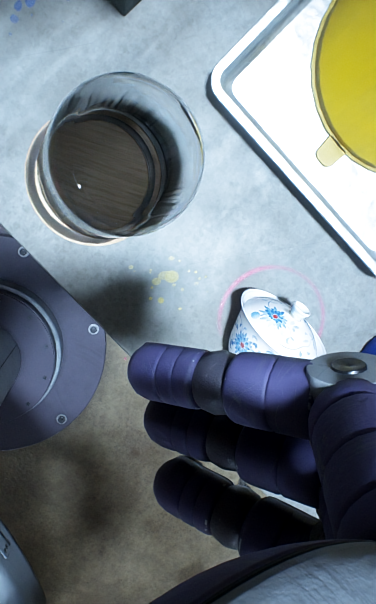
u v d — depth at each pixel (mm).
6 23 462
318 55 481
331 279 540
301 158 509
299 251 531
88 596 1496
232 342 496
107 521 1455
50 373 1209
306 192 484
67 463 1408
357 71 454
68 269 511
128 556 1483
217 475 141
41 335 1189
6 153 484
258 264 529
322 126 505
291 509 129
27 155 481
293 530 123
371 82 449
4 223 496
